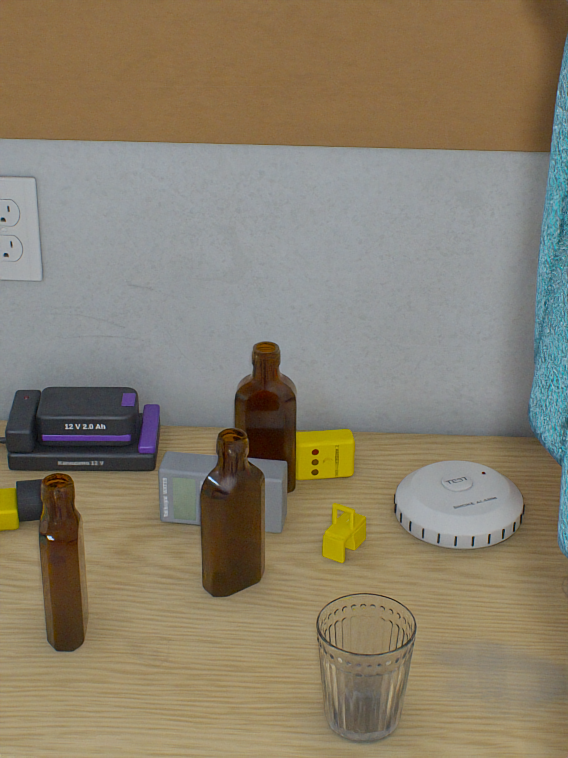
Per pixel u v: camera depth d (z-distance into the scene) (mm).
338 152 1615
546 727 1366
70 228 1671
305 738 1353
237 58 1562
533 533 1603
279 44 1553
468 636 1467
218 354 1735
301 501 1647
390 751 1341
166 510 1605
